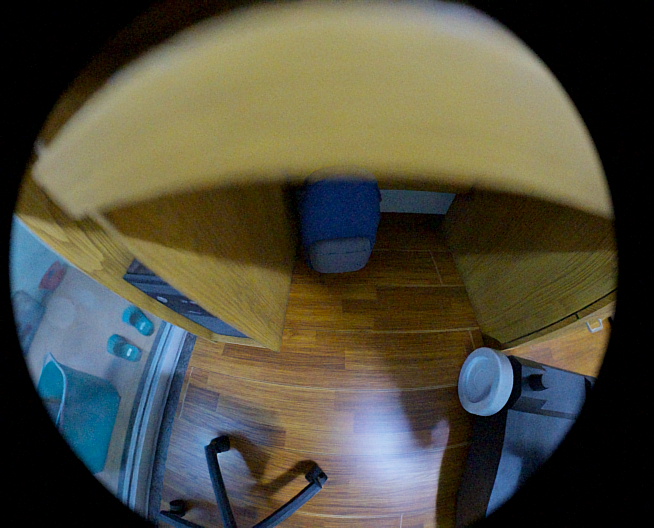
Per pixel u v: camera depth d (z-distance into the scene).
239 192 0.320
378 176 0.628
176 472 0.342
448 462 0.326
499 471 0.191
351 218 0.532
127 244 0.126
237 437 0.431
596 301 0.169
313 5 0.098
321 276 0.761
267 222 0.473
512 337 0.393
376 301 0.671
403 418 0.432
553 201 0.264
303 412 0.474
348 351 0.574
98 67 0.056
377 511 0.277
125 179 0.051
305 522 0.273
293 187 0.700
